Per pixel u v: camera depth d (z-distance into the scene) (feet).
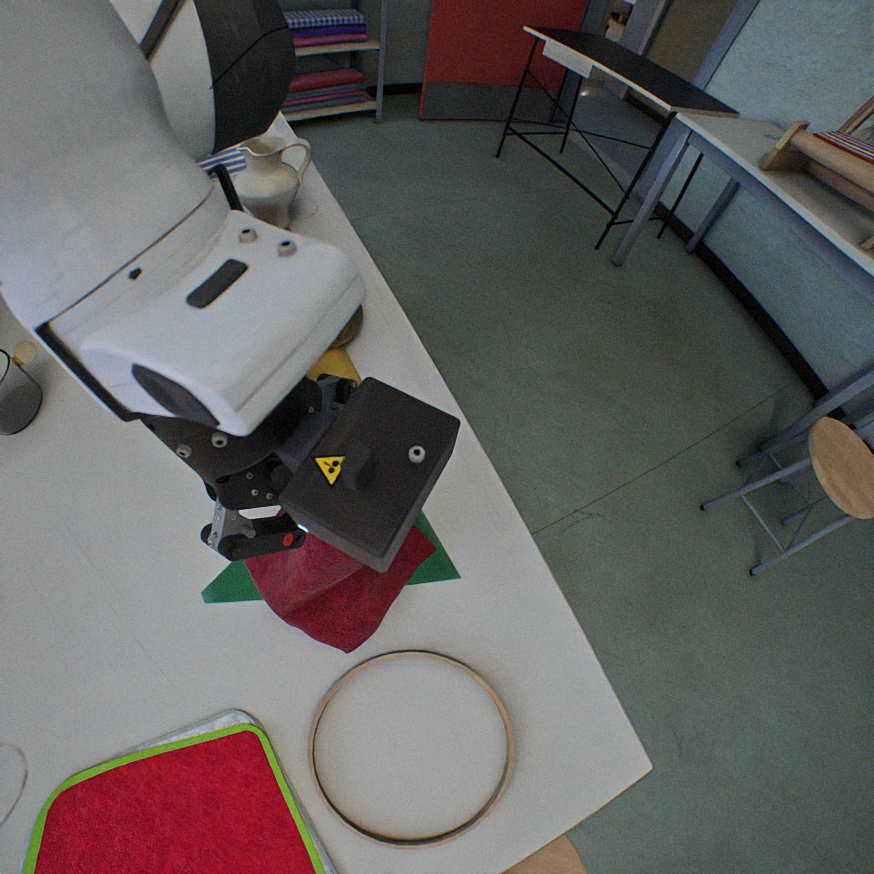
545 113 7.927
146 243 0.339
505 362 4.788
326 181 6.142
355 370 1.547
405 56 7.448
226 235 0.418
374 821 0.912
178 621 1.093
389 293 1.747
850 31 3.756
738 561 3.972
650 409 4.739
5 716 0.887
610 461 4.353
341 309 0.404
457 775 0.994
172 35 0.403
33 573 1.067
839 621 3.730
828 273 4.538
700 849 2.684
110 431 1.329
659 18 8.348
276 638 1.115
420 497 0.539
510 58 6.600
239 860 0.808
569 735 1.066
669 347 5.267
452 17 5.683
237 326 0.346
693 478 4.378
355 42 5.881
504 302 5.234
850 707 3.312
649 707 3.242
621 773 1.015
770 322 5.661
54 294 0.312
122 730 0.920
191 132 0.509
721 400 4.972
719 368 5.238
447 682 1.113
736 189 5.280
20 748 0.862
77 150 0.262
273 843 0.838
